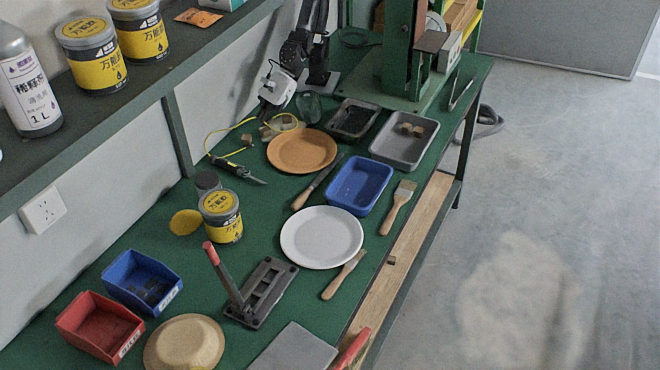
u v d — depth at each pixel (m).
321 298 1.337
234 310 1.270
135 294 1.346
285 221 1.530
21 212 1.154
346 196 1.598
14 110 0.927
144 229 1.516
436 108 1.919
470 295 2.344
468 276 2.419
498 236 2.589
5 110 1.039
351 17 2.411
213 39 1.203
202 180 1.536
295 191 1.619
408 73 1.853
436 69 2.054
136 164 1.466
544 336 2.193
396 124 1.851
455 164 2.976
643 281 2.384
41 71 0.931
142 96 1.055
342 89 1.964
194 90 1.596
